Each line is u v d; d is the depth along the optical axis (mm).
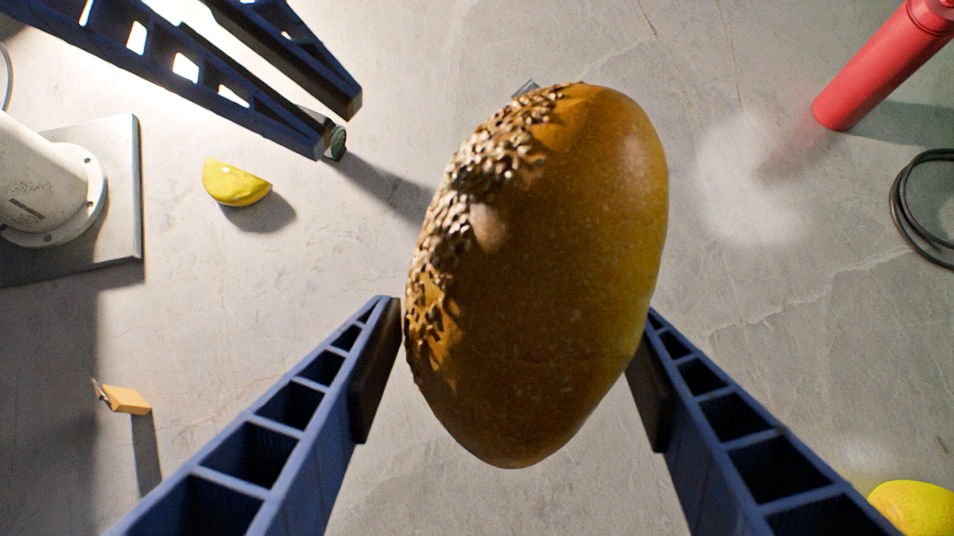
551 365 75
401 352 564
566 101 89
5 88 672
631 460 528
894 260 578
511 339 76
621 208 74
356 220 608
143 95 663
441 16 685
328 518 70
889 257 579
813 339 557
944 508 446
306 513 62
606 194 75
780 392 542
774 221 595
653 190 78
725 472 59
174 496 57
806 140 622
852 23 667
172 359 568
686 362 83
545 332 74
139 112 656
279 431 65
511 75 657
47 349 574
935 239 576
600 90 92
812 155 616
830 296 569
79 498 530
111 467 538
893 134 621
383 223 606
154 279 594
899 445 525
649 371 82
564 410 78
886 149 616
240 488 56
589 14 680
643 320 79
